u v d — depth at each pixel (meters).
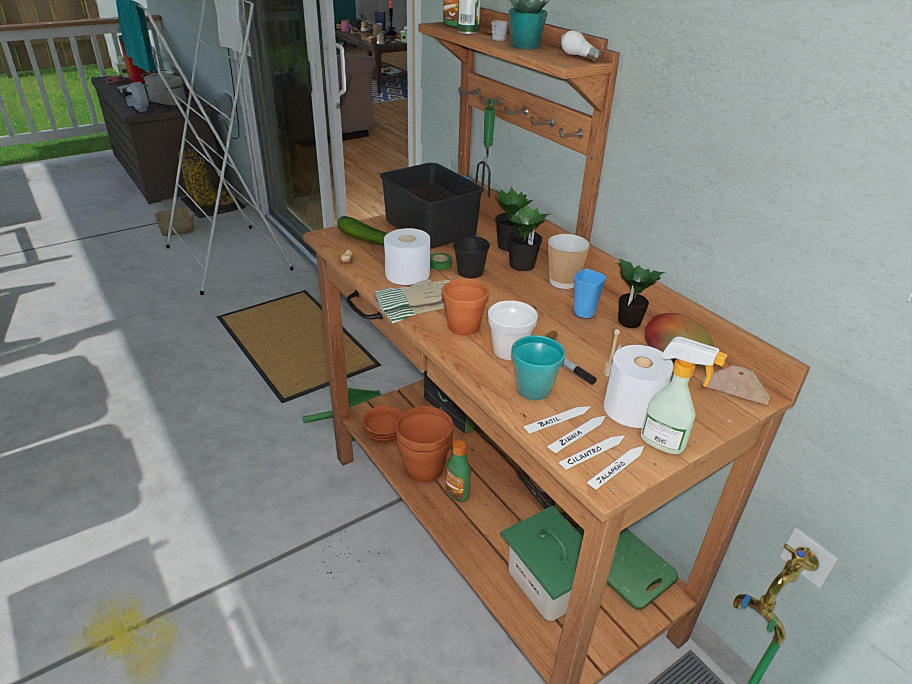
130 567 1.973
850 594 1.360
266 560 2.011
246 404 2.602
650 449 1.183
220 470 2.309
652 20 1.340
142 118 3.866
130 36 2.840
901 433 1.172
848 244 1.146
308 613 1.871
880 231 1.097
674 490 1.242
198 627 1.824
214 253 3.629
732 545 1.601
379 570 1.996
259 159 3.800
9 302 3.153
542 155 1.744
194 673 1.717
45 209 4.028
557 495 1.229
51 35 4.330
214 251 3.648
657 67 1.361
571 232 1.743
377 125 5.627
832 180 1.139
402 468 2.051
